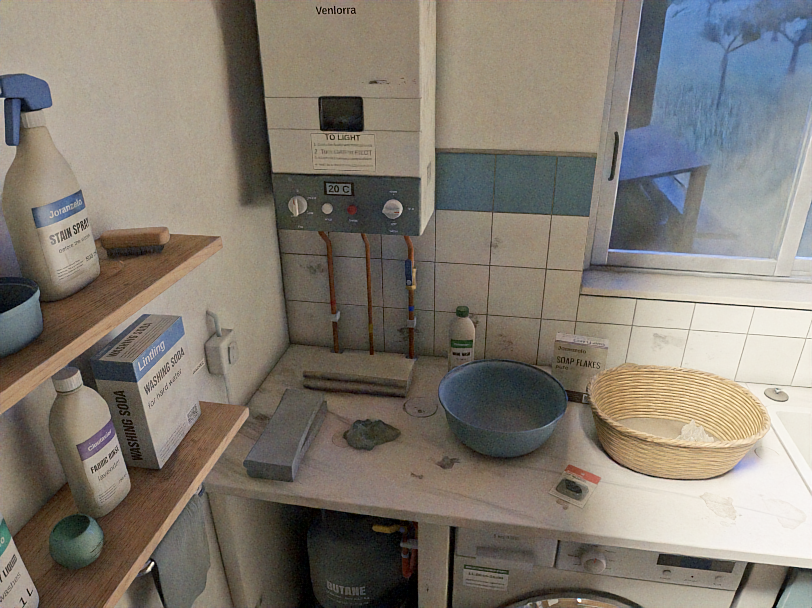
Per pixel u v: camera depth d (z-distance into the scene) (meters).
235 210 1.380
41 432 0.827
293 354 1.737
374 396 1.537
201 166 1.213
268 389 1.569
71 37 0.826
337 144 1.274
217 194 1.289
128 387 0.841
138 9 0.968
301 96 1.243
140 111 0.999
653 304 1.526
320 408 1.447
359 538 1.578
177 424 0.955
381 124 1.238
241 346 1.465
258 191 1.497
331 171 1.303
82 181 0.875
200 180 1.214
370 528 1.607
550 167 1.423
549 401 1.405
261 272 1.553
